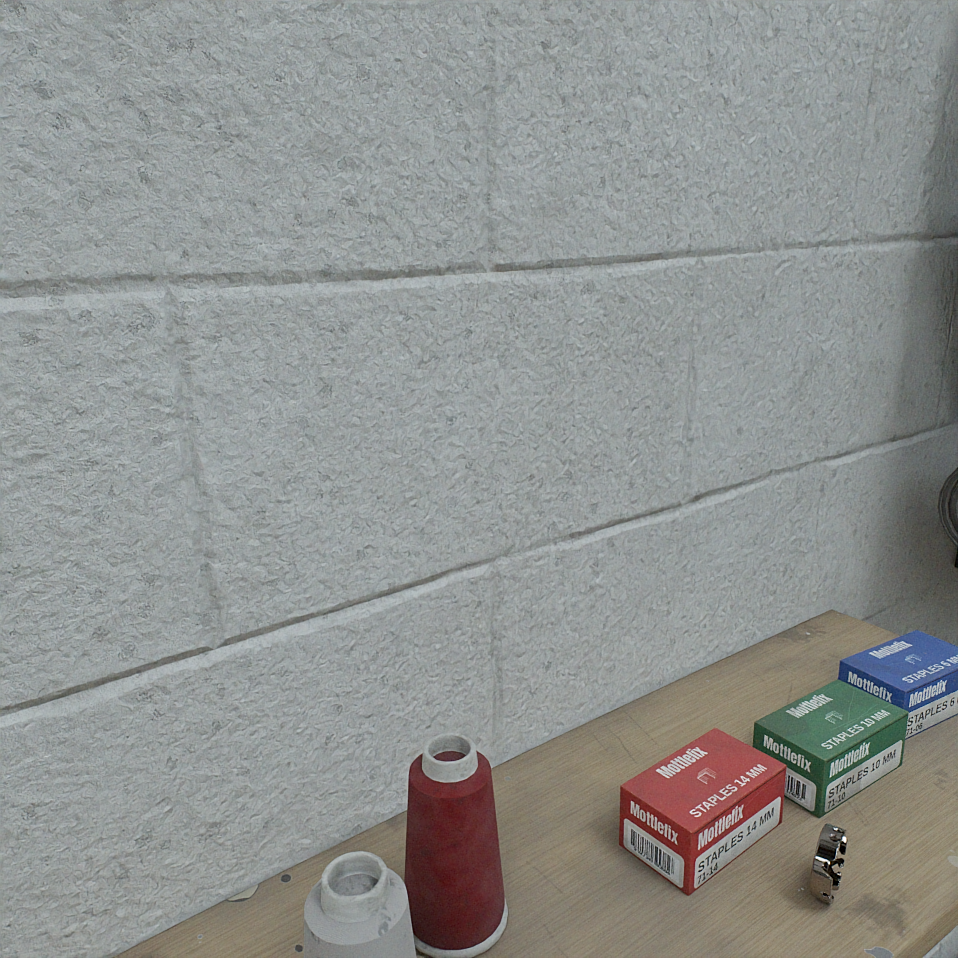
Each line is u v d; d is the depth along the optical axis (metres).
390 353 0.499
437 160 0.489
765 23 0.620
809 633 0.818
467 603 0.581
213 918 0.501
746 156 0.641
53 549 0.414
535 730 0.653
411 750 0.581
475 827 0.452
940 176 0.802
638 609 0.694
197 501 0.452
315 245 0.457
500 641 0.609
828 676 0.742
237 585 0.475
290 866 0.543
